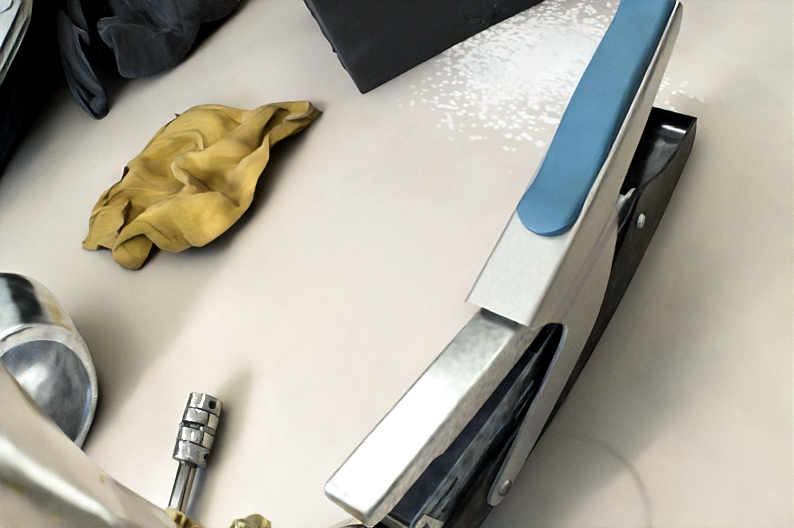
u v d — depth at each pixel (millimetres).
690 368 166
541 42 265
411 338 205
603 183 143
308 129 285
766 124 202
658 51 153
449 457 134
